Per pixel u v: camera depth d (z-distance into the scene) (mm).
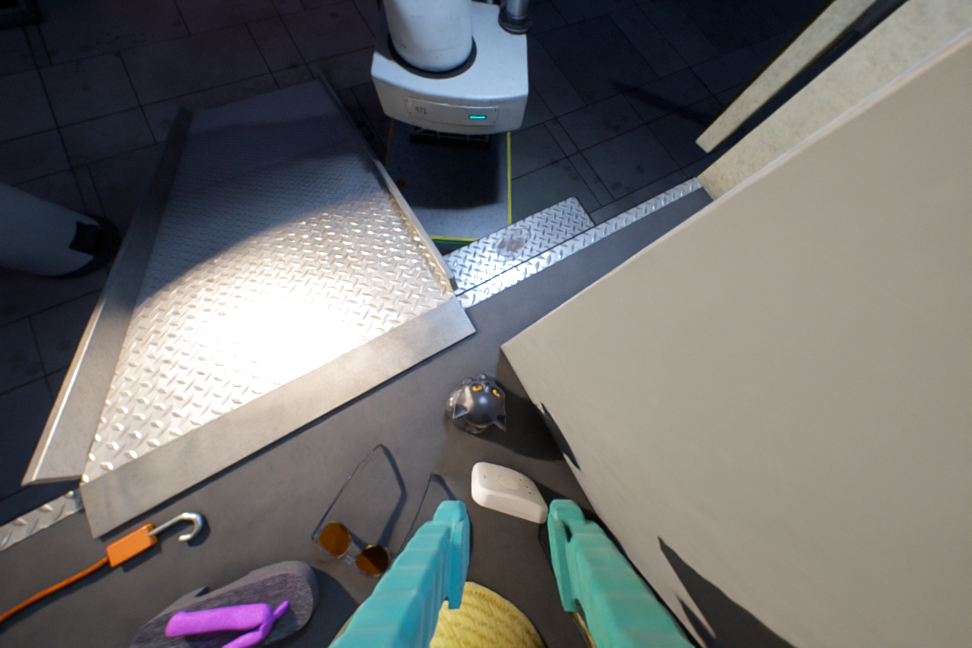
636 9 1595
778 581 93
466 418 295
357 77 1245
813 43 389
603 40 1499
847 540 63
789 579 88
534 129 1292
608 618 81
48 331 867
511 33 520
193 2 1240
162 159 782
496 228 824
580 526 154
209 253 571
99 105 1069
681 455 109
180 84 1131
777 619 105
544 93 1354
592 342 131
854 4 347
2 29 1098
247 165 789
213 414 369
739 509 93
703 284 63
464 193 841
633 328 96
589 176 1264
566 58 1432
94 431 369
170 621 283
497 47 508
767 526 85
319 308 458
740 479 85
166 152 815
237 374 401
